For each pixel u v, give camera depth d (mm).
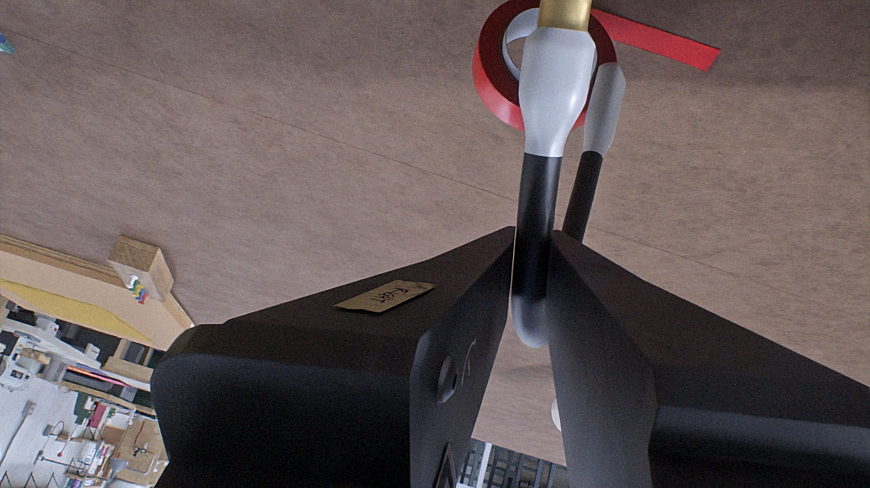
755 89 278
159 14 345
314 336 76
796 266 406
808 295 436
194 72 388
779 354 79
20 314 4087
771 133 301
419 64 324
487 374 128
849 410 68
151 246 762
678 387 70
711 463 70
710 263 432
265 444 79
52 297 1162
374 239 556
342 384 73
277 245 640
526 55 125
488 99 252
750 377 72
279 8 314
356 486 81
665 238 418
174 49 371
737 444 69
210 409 78
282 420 77
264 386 75
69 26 379
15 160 620
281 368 73
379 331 78
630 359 81
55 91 462
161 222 674
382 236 545
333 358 73
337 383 73
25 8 374
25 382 4335
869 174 308
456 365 92
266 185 513
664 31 262
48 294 1143
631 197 384
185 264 803
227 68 374
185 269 825
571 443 114
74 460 7407
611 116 233
